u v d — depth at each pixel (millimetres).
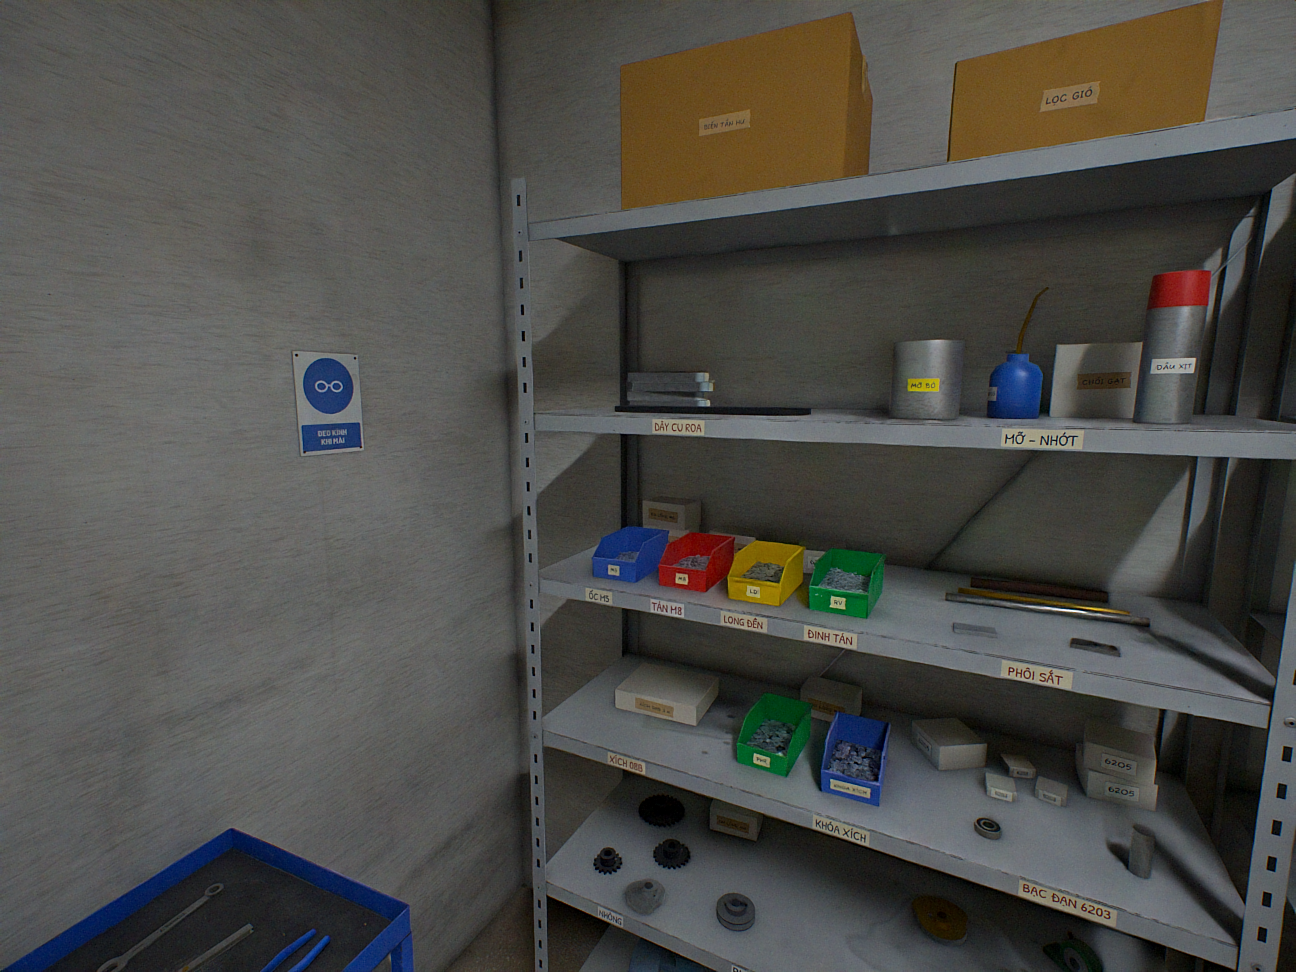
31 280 945
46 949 982
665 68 1111
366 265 1426
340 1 1337
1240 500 1164
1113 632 1053
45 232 955
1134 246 1180
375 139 1427
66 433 990
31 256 944
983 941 1306
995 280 1283
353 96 1374
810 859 1516
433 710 1705
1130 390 1052
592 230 1169
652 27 1527
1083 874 999
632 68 1136
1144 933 930
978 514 1330
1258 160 917
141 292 1061
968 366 1324
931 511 1394
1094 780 1173
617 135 1604
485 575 1846
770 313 1493
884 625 1076
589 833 1600
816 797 1170
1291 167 951
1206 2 824
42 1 942
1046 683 938
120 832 1095
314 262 1319
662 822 1628
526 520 1329
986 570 1362
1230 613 1193
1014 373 1040
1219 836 1237
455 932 1851
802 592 1242
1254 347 1126
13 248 927
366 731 1517
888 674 1487
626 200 1175
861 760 1244
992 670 968
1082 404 1087
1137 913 930
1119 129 876
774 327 1493
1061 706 1336
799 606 1165
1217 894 968
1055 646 995
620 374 1644
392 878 1626
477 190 1710
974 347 1315
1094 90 881
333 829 1459
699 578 1242
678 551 1357
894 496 1424
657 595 1224
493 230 1774
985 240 1263
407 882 1672
